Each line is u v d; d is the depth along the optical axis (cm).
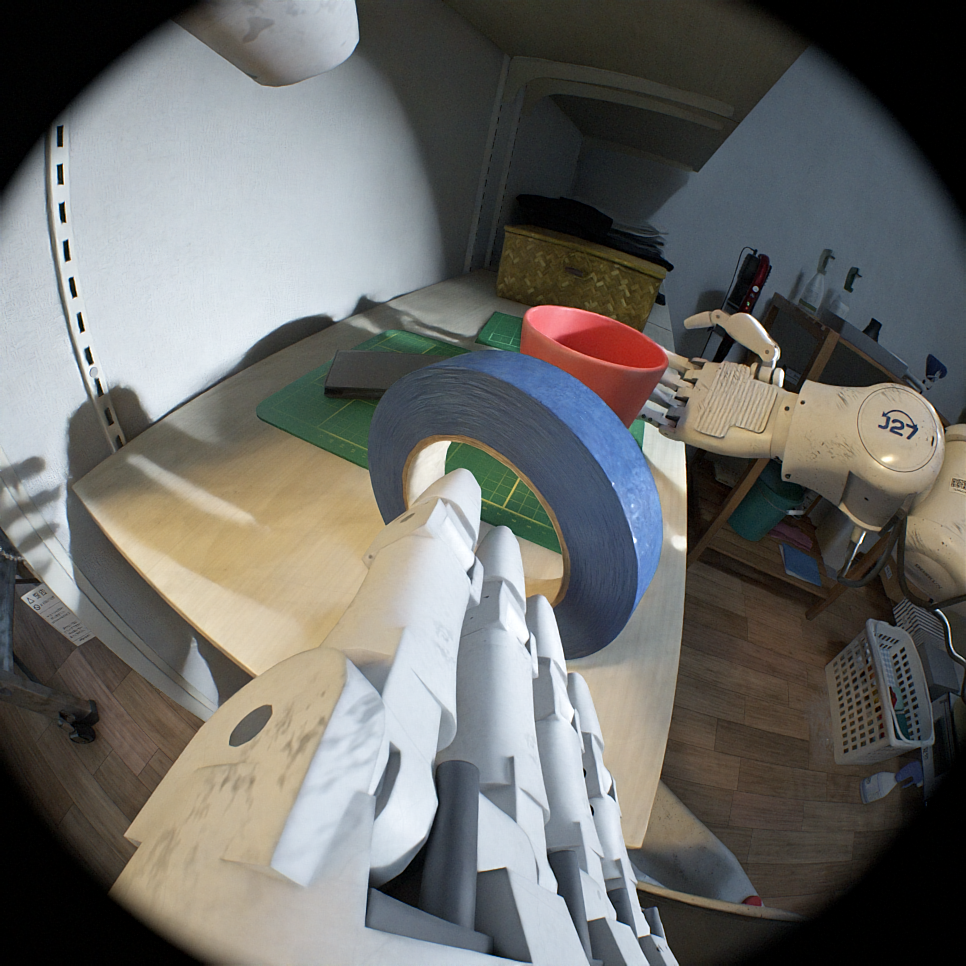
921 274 72.6
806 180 81.4
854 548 21.1
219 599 17.2
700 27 17.8
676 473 32.4
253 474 24.0
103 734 54.1
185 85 13.2
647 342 27.5
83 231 13.7
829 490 21.2
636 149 96.2
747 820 63.2
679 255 122.0
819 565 120.5
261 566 19.3
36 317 13.2
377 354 36.0
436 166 47.2
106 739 53.6
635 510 10.8
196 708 39.9
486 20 29.1
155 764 55.2
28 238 10.0
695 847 36.1
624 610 11.9
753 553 120.6
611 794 6.5
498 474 27.8
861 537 20.6
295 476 24.6
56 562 18.7
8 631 40.0
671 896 19.6
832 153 69.0
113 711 59.5
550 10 23.8
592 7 21.0
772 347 24.3
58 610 26.6
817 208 85.4
